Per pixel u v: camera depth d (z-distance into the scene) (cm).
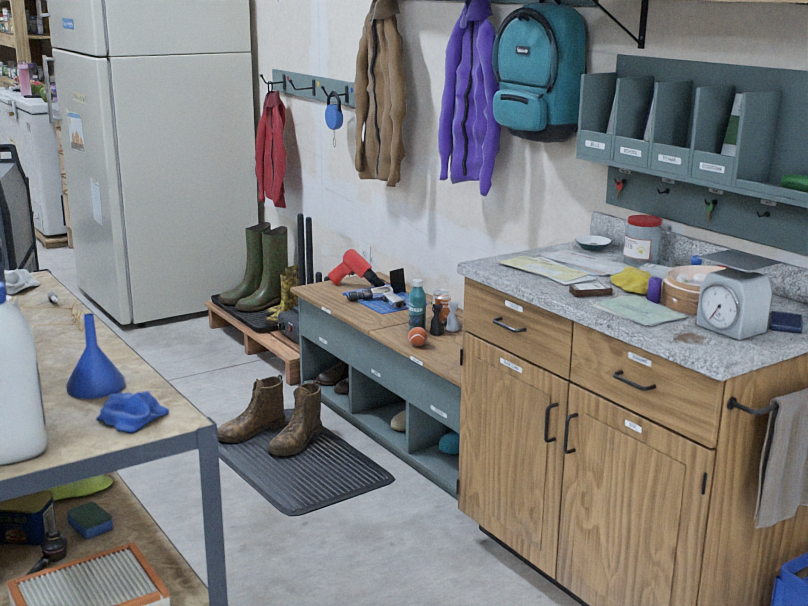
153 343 457.3
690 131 259.0
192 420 172.6
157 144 453.8
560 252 278.5
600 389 232.6
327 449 353.8
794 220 237.2
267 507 316.1
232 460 345.5
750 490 219.9
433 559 288.5
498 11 317.7
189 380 415.6
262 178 467.0
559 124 285.9
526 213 323.8
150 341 459.8
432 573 281.7
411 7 358.1
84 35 436.1
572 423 243.5
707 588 221.2
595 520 242.3
